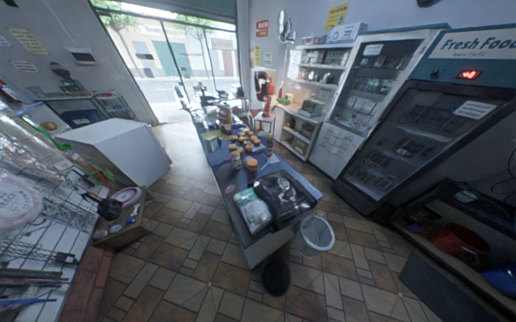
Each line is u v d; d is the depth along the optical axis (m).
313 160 2.347
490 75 0.709
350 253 1.333
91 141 1.266
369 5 1.351
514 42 0.635
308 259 1.273
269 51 2.861
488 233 1.181
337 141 1.818
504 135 0.976
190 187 1.893
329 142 1.935
